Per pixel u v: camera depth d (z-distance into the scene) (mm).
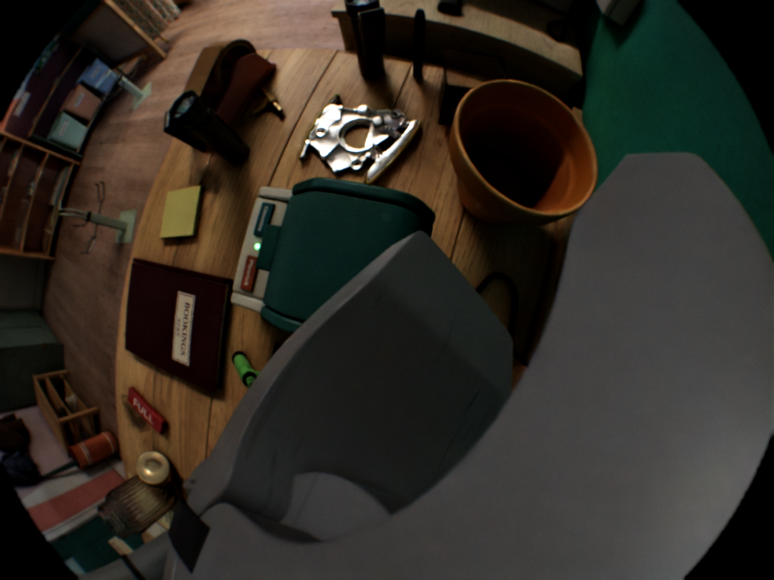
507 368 96
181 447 347
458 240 325
